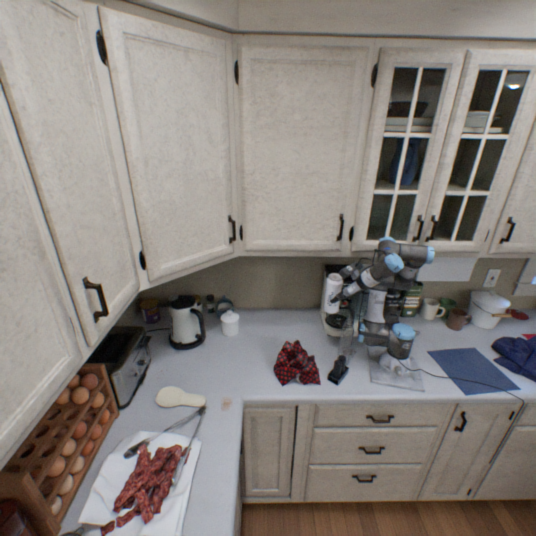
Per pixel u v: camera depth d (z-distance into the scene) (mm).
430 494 1472
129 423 1018
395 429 1252
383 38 912
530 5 864
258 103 971
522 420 1239
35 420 514
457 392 1164
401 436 1268
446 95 965
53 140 534
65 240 562
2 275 432
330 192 1103
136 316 1598
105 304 647
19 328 463
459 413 1210
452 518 1537
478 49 919
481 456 1341
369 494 1462
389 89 957
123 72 708
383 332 1182
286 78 941
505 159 1056
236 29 871
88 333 648
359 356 1342
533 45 927
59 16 548
